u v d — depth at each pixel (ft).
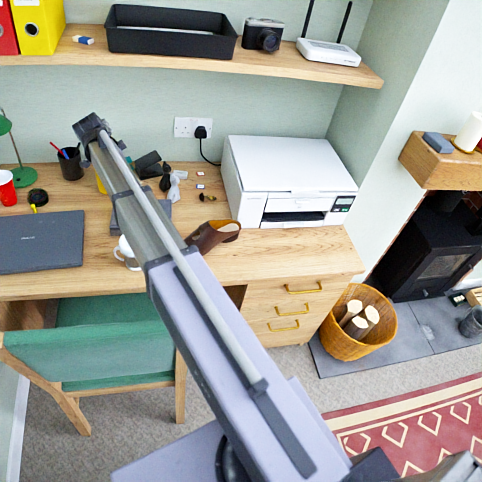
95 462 4.069
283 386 1.449
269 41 3.074
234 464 1.497
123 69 3.516
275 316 4.472
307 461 1.249
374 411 5.115
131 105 3.852
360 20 3.586
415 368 5.755
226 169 4.184
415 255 5.404
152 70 3.596
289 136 4.656
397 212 4.544
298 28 3.550
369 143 3.769
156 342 2.415
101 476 3.975
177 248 1.749
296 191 3.609
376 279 6.928
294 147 4.168
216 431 1.734
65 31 2.865
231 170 3.919
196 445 1.671
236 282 3.460
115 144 2.493
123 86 3.659
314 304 4.444
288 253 3.792
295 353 5.609
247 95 4.064
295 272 3.627
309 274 3.646
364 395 5.292
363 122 3.848
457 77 3.058
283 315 4.194
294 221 3.978
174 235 1.956
